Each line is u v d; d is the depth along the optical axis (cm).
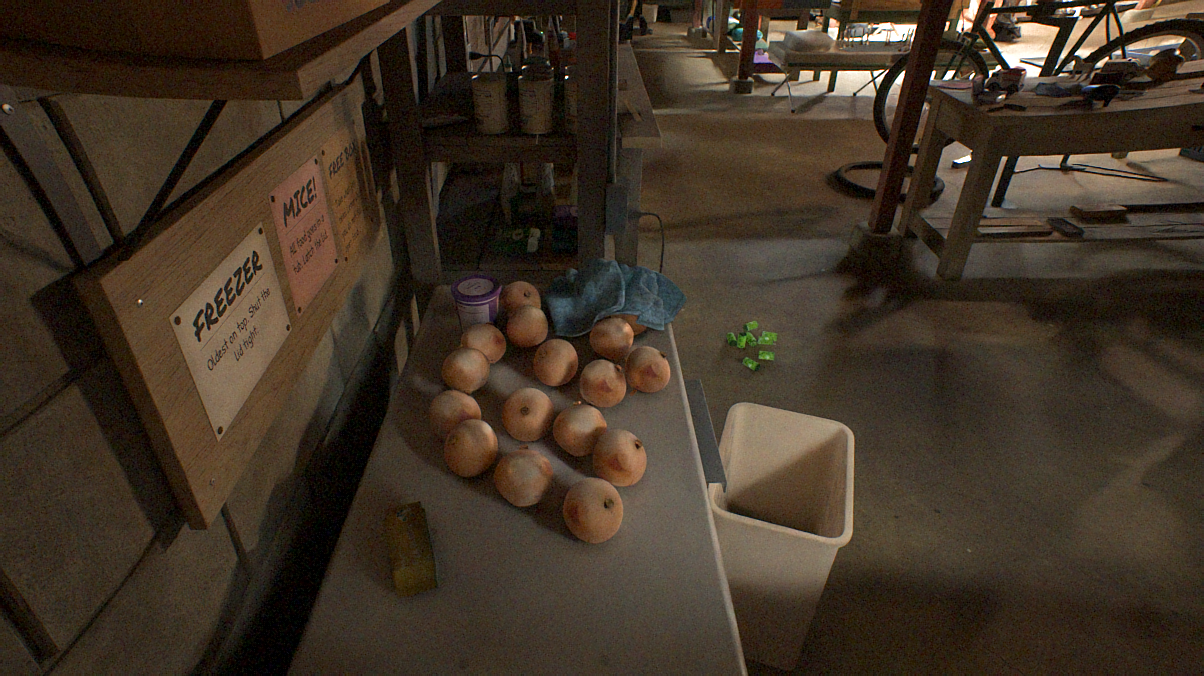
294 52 46.5
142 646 67.7
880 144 522.3
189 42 43.5
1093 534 202.7
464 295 127.1
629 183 247.9
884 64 577.7
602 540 89.2
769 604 153.3
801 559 142.3
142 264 61.1
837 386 261.1
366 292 134.2
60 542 57.7
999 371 270.4
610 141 145.6
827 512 167.4
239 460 78.0
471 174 217.3
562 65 285.6
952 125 327.6
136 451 65.4
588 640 79.6
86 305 57.2
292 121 96.2
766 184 447.5
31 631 57.2
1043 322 302.3
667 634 80.4
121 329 58.5
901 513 207.3
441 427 104.5
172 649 72.1
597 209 152.6
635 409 115.5
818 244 369.3
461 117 157.7
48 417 55.8
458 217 187.7
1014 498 213.2
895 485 217.2
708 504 97.9
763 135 541.1
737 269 343.8
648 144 234.3
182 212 68.1
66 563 58.4
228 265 75.5
